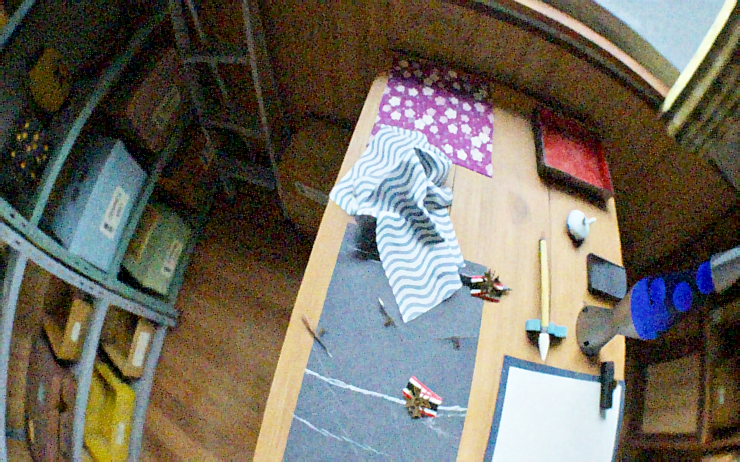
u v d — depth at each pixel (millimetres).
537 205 553
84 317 541
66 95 431
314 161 972
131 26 553
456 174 572
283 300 1159
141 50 775
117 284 682
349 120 1054
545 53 589
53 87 354
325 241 504
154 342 931
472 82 695
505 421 385
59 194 548
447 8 597
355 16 686
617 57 473
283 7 697
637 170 715
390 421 389
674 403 644
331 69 868
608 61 511
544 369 419
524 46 601
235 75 982
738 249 124
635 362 1033
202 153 1135
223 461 856
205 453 855
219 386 986
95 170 576
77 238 495
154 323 944
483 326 453
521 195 561
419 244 502
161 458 795
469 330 449
